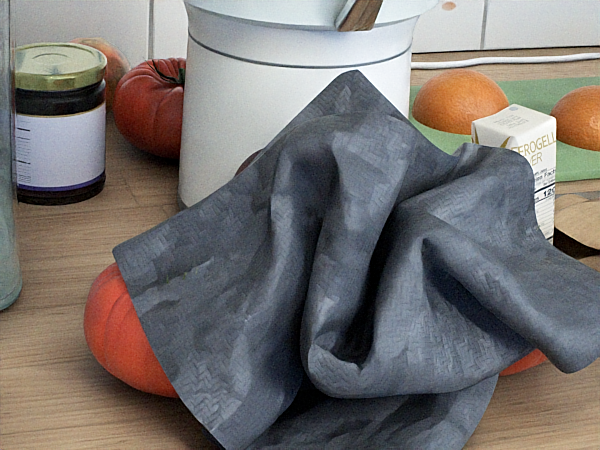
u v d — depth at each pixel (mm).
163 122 975
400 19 822
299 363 714
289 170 679
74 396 724
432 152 735
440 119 1073
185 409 720
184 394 670
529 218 761
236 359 668
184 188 903
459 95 1071
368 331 721
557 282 719
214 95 854
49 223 909
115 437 692
